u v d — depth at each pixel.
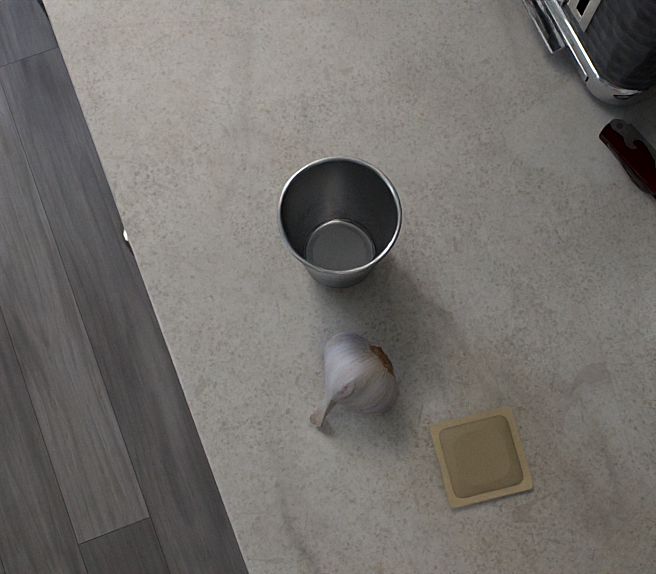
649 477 0.687
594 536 0.678
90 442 1.590
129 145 0.733
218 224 0.721
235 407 0.694
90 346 1.622
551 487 0.685
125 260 1.652
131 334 1.627
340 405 0.695
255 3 0.757
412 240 0.720
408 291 0.712
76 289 1.642
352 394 0.647
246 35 0.752
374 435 0.691
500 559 0.674
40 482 1.577
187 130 0.736
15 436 1.591
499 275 0.715
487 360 0.702
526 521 0.680
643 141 0.724
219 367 0.700
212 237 0.719
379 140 0.735
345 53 0.749
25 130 1.698
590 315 0.710
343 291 0.712
